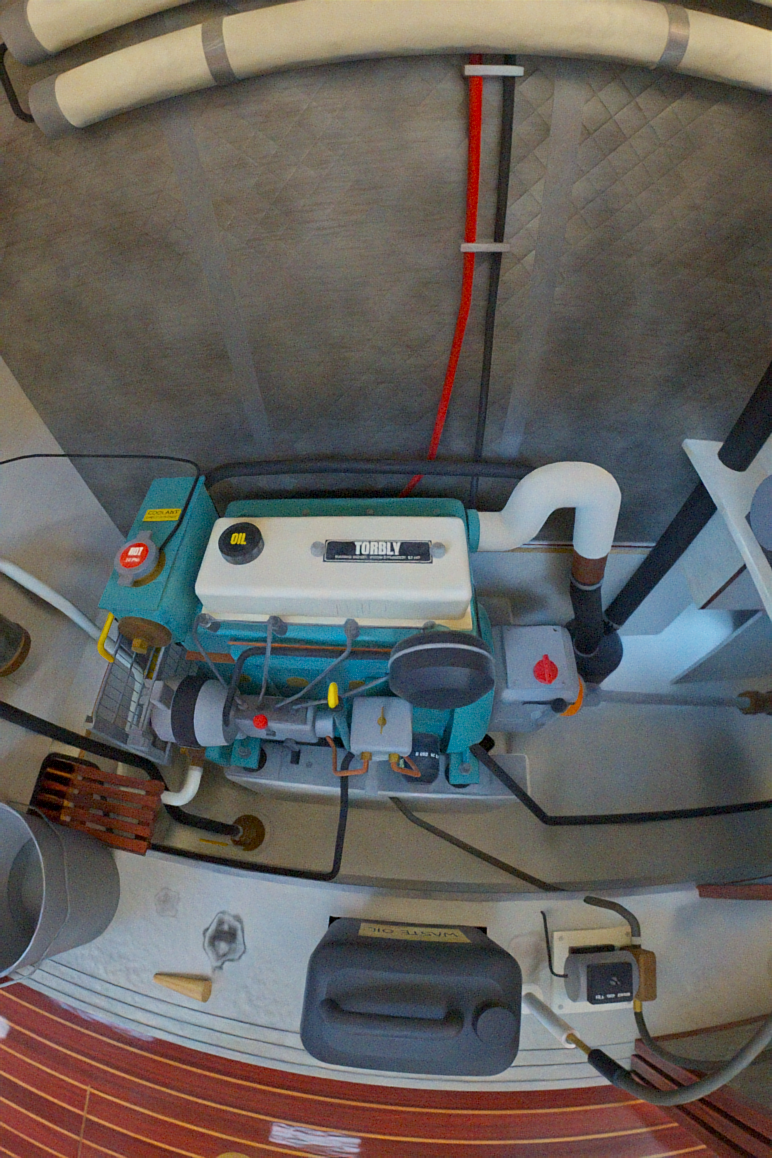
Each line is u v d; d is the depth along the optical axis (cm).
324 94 39.4
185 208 52.5
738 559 73.2
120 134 43.8
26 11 26.2
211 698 68.1
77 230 55.0
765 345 52.5
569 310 57.7
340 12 28.2
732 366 57.4
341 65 36.4
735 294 48.0
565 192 44.2
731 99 28.4
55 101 35.0
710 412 65.6
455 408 76.4
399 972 42.7
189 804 133.6
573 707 92.1
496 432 79.3
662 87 30.5
